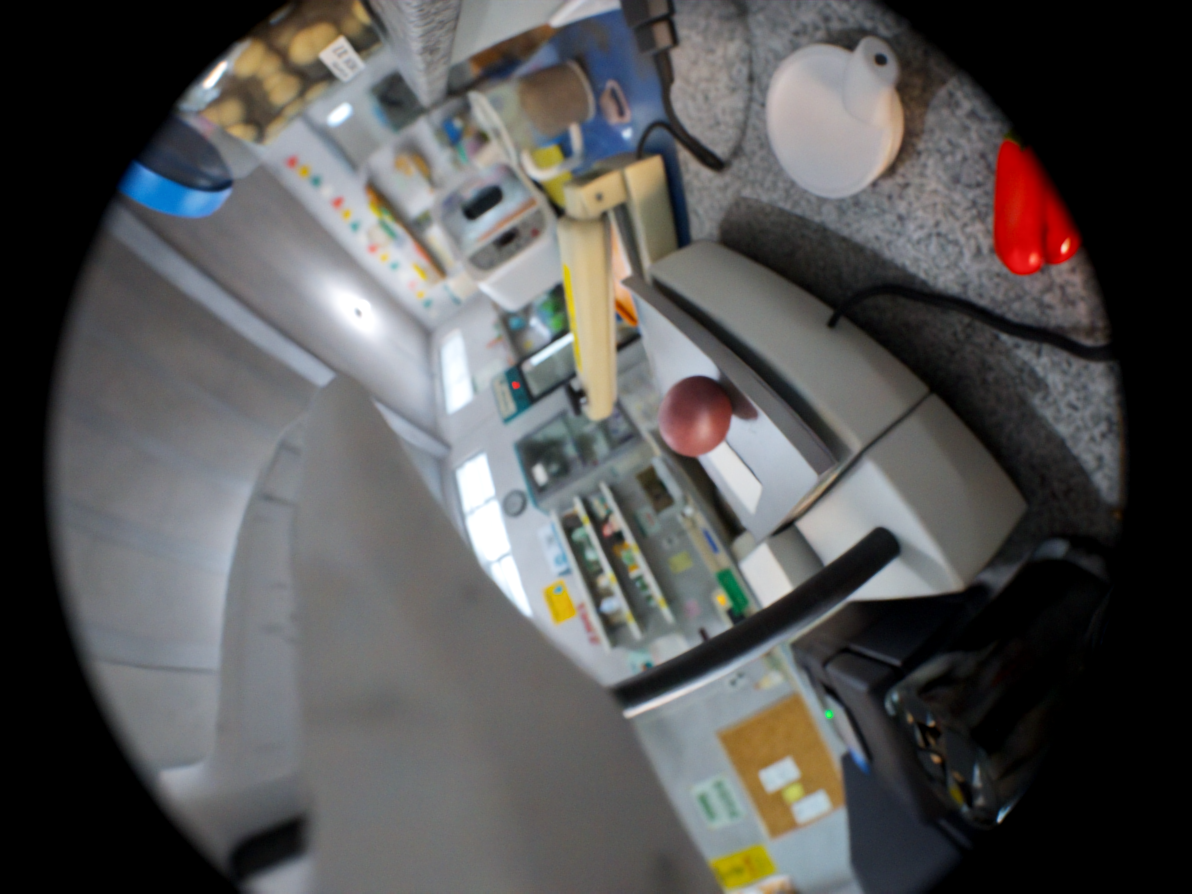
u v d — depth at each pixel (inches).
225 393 44.13
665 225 10.85
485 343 155.11
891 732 4.17
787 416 5.70
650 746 58.74
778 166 5.12
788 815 38.57
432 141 102.42
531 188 23.72
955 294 3.14
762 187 6.07
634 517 85.93
